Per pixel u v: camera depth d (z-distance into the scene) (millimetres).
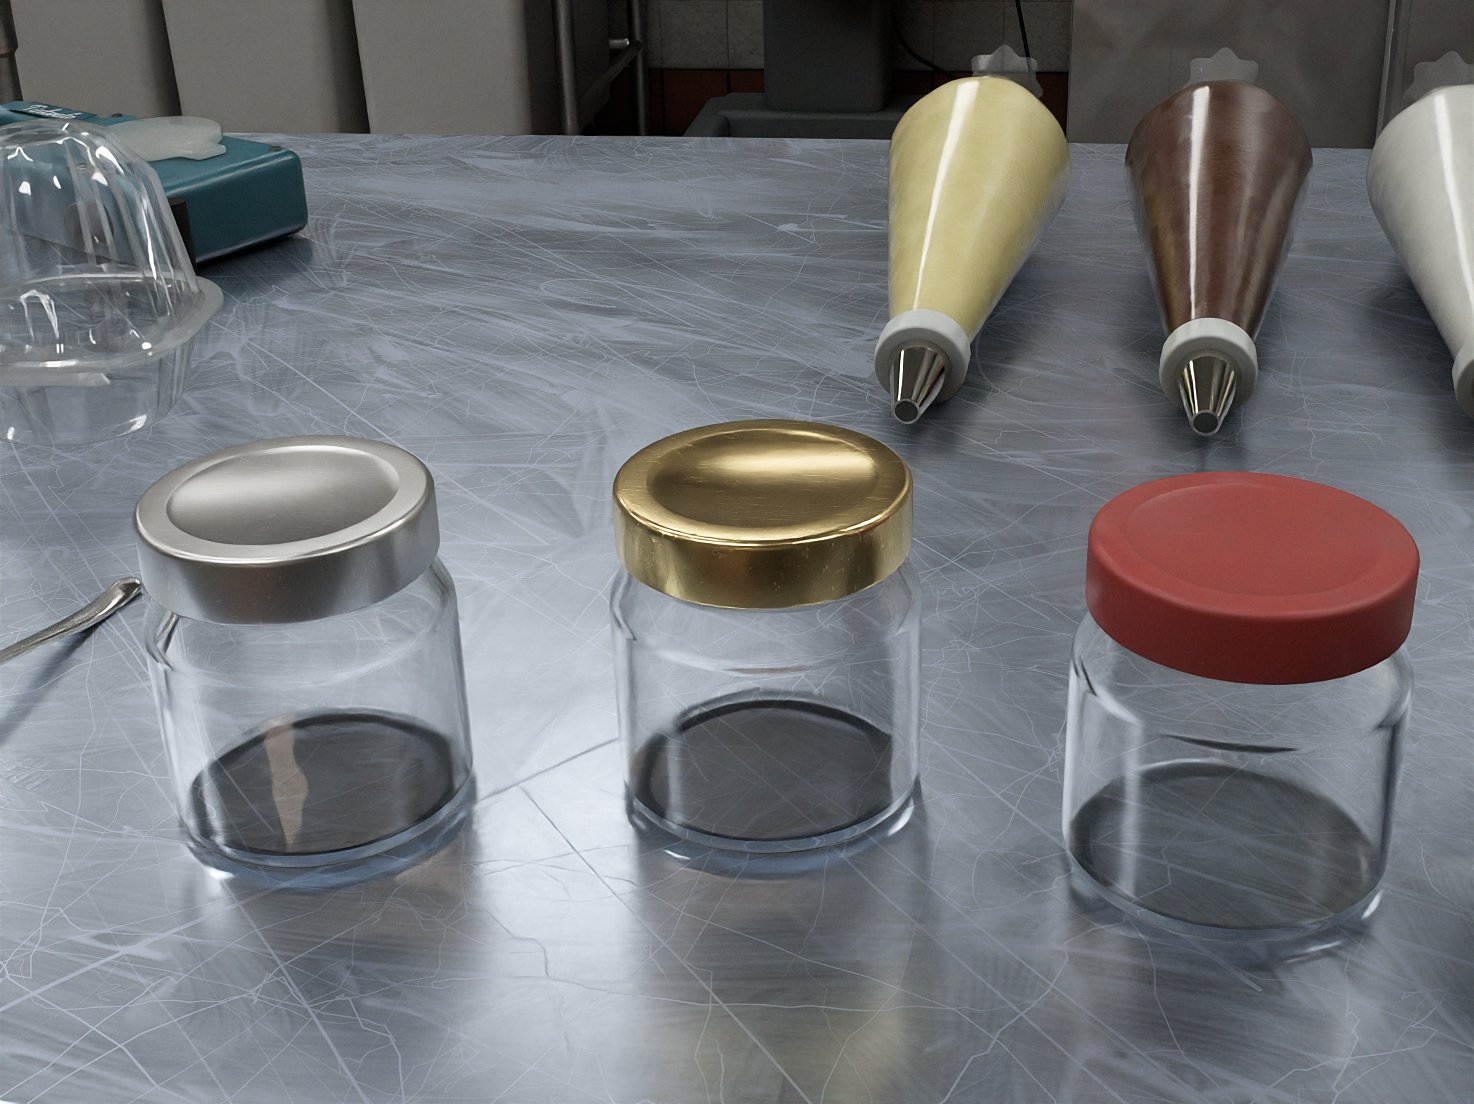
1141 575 406
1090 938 431
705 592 433
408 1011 416
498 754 506
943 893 447
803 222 897
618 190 953
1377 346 739
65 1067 403
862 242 869
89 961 434
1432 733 499
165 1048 408
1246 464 648
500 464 668
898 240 750
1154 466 649
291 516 447
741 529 431
